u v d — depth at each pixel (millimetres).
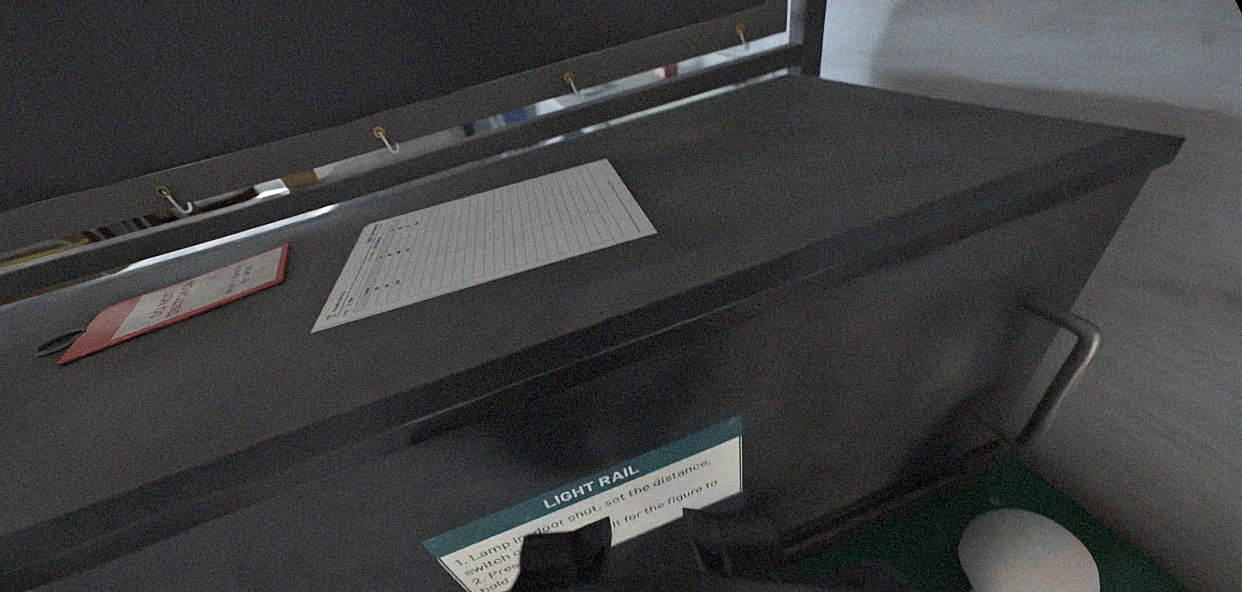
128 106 343
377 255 324
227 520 192
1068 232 260
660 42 422
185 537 190
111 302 356
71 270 379
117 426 226
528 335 217
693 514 205
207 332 285
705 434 261
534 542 164
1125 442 383
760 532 155
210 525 191
